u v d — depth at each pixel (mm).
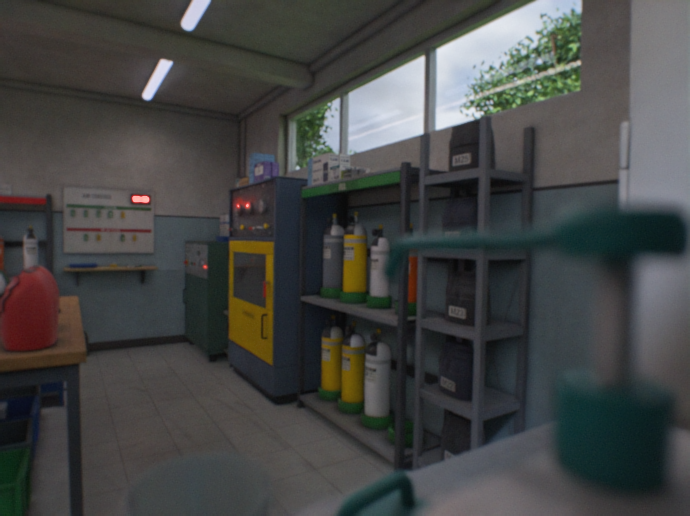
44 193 4492
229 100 4920
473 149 2020
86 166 4686
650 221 166
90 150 4700
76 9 2934
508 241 236
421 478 653
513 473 193
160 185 5096
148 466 2391
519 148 2143
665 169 884
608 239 172
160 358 4576
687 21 844
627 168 954
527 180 2062
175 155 5170
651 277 908
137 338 5025
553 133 1990
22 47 3525
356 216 2976
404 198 2259
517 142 2152
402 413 2306
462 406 2026
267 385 3398
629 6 1701
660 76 888
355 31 3244
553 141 1990
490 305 2072
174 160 5167
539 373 2056
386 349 2729
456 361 2114
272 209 3343
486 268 1925
